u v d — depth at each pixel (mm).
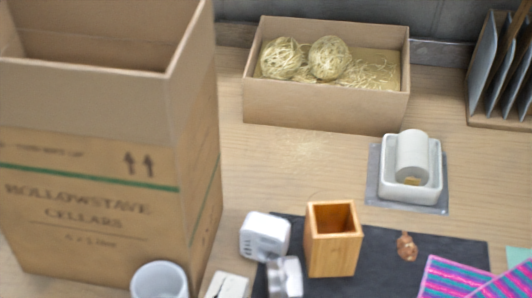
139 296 814
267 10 1265
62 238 824
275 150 1091
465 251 913
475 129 1107
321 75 1114
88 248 828
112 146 654
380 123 1077
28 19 789
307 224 872
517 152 1061
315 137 1111
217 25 1291
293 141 1106
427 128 1114
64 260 869
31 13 780
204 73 720
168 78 574
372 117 1070
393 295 865
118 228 773
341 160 1066
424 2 1172
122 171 683
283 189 1024
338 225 898
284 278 818
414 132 1000
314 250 839
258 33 1173
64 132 655
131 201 723
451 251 914
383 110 1053
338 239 821
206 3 680
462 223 957
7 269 933
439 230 949
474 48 1194
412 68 1243
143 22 750
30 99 628
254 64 1174
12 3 775
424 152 973
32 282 914
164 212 724
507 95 1099
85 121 634
